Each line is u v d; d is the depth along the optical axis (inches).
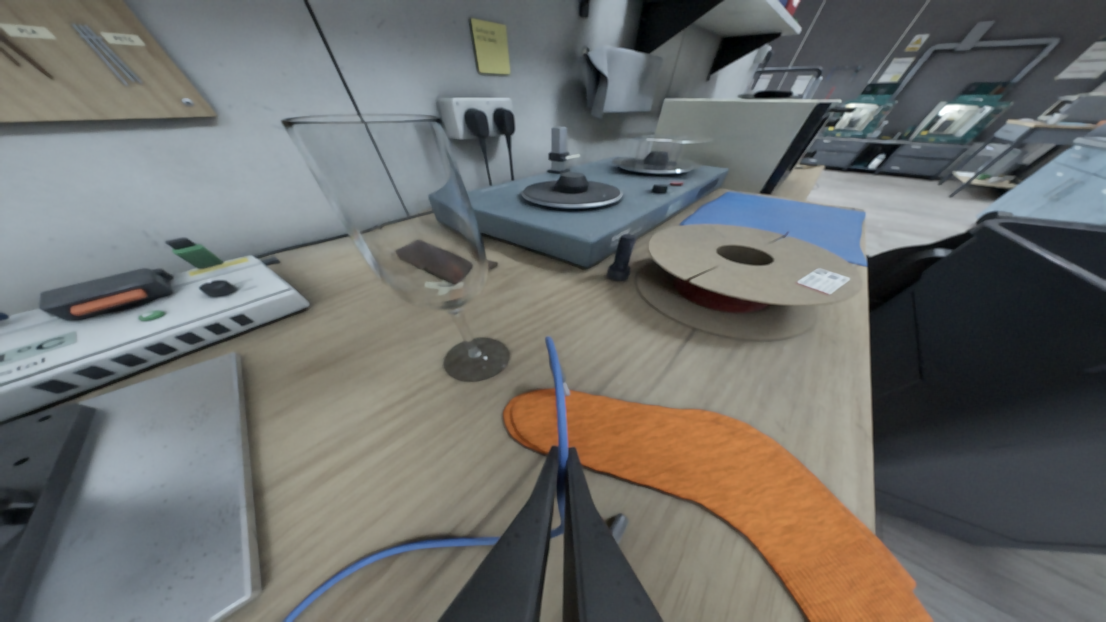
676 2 25.68
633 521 6.13
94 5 9.13
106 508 5.98
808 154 34.67
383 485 6.66
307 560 5.58
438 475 6.84
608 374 9.37
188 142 12.14
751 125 25.72
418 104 17.72
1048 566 28.01
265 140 13.76
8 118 9.11
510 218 15.47
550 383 9.06
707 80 45.83
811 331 11.16
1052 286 18.24
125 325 9.09
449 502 6.39
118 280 9.78
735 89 58.50
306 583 5.32
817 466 7.07
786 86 184.00
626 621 2.12
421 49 16.32
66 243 11.30
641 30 28.33
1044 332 17.62
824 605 5.03
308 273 14.53
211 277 11.61
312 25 12.89
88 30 9.25
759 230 13.85
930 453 22.07
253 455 7.19
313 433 7.67
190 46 10.96
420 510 6.27
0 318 8.81
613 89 26.54
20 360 7.87
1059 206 74.35
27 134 9.63
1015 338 18.84
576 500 3.24
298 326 11.20
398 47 15.52
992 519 24.86
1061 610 25.60
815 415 8.21
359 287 13.50
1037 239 24.29
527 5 19.29
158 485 6.34
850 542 5.74
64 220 11.00
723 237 13.13
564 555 3.43
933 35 143.75
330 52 13.86
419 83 17.15
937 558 28.45
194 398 8.15
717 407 8.40
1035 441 17.06
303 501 6.39
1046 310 17.99
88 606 4.84
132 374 9.24
